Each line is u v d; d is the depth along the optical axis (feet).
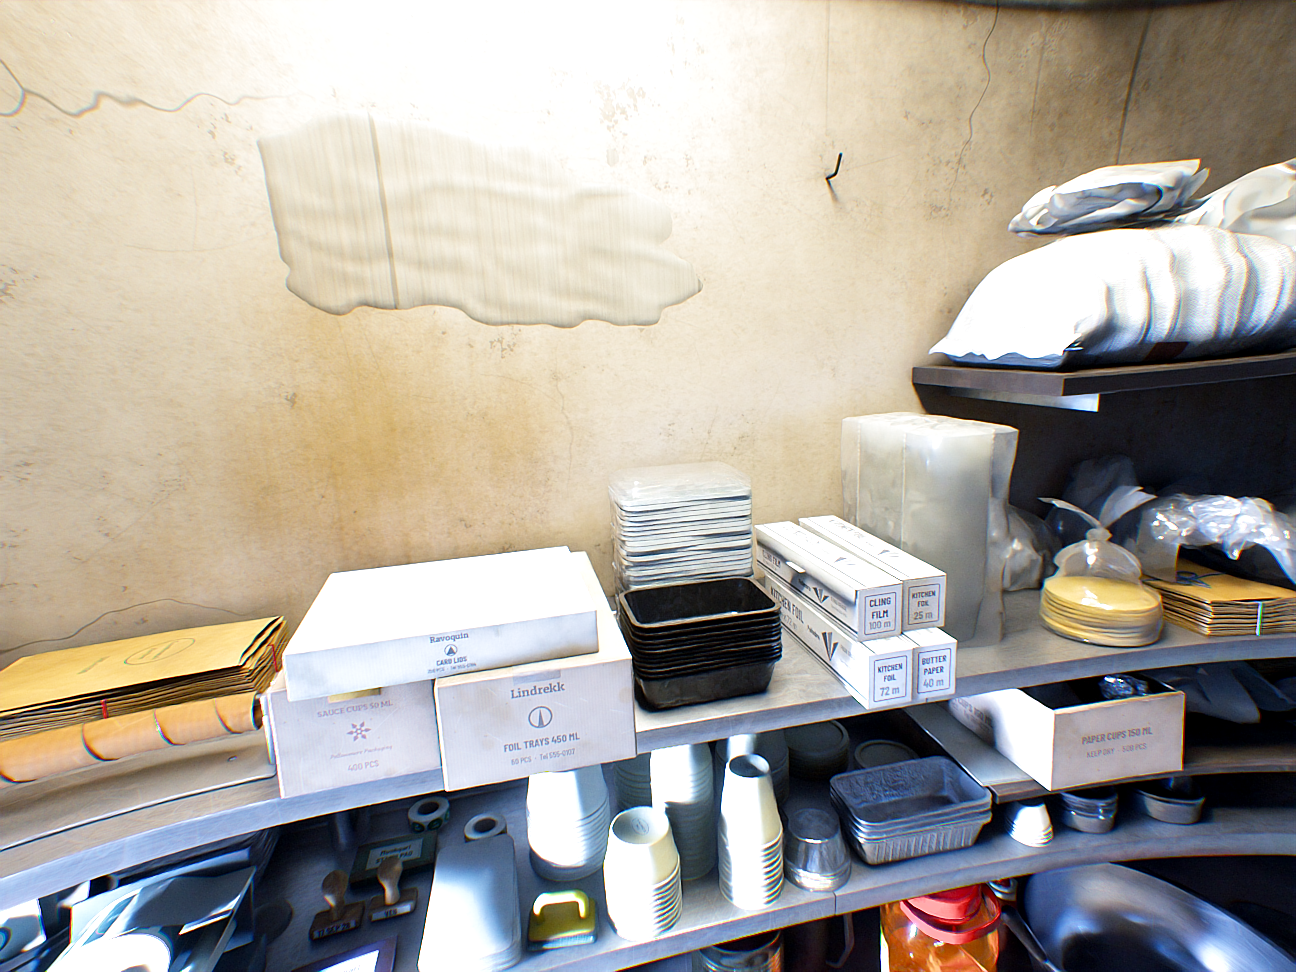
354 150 3.221
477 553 3.704
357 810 3.555
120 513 3.295
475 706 2.416
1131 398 4.492
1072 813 3.508
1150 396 4.521
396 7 3.171
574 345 3.616
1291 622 3.469
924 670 2.899
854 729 4.410
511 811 3.792
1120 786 3.698
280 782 2.468
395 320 3.396
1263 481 4.839
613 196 3.517
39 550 3.265
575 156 3.446
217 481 3.353
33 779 2.551
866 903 3.209
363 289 3.332
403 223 3.320
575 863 3.293
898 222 3.904
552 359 3.603
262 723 2.733
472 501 3.646
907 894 3.255
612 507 3.513
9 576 3.266
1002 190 4.013
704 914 3.083
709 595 3.254
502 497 3.678
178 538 3.364
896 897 3.243
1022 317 3.415
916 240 3.949
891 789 3.576
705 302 3.734
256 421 3.342
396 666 2.379
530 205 3.433
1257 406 4.708
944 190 3.931
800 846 3.201
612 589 3.922
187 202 3.129
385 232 3.308
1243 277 3.224
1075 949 4.352
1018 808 3.458
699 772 3.190
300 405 3.371
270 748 2.645
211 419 3.298
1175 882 4.319
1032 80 3.928
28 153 3.024
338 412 3.416
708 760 3.241
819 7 3.588
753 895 3.093
